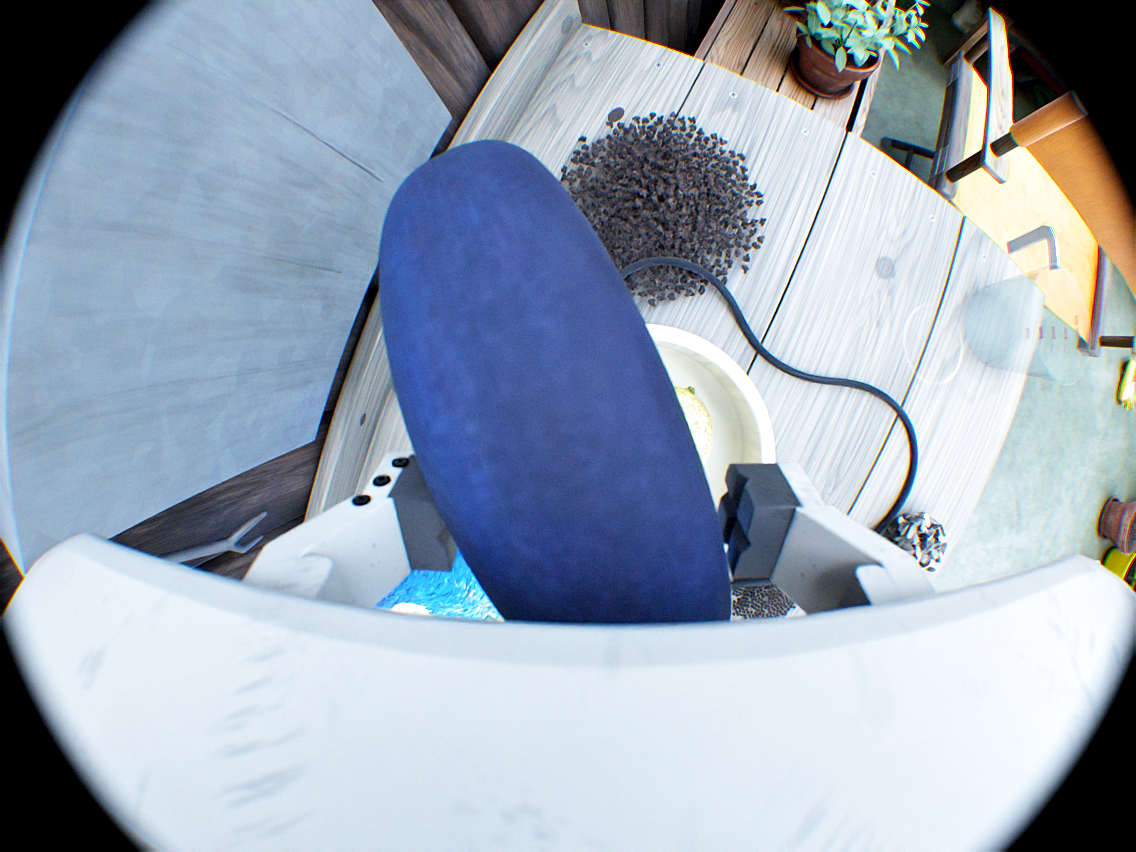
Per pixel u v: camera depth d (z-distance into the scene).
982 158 0.420
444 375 0.066
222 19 0.066
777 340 0.359
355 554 0.072
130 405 0.114
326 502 0.381
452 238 0.069
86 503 0.099
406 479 0.083
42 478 0.074
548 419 0.064
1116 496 0.891
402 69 0.171
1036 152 0.326
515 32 0.297
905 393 0.346
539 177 0.075
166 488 0.149
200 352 0.146
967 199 0.602
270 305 0.182
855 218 0.331
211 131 0.095
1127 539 0.763
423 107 0.211
